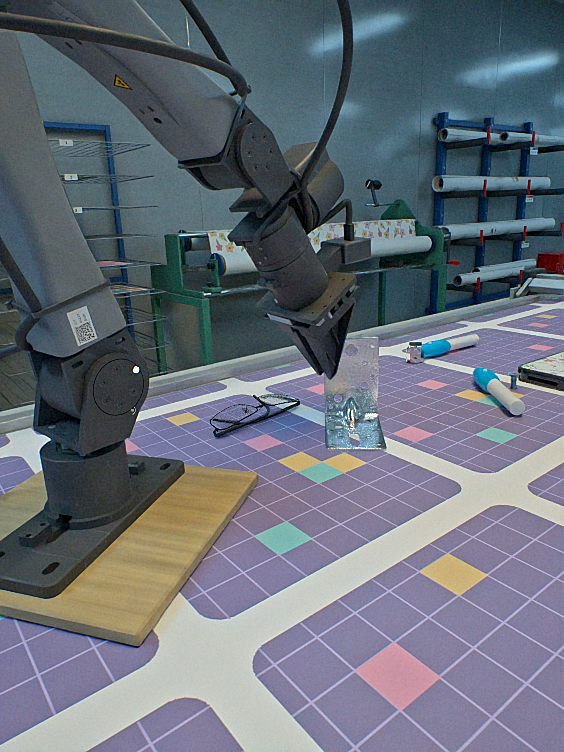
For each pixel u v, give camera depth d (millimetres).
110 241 2862
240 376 851
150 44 294
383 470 529
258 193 527
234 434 629
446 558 394
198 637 330
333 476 521
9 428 664
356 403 660
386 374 831
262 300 623
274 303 606
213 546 419
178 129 432
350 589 366
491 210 4875
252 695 289
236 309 3435
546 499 467
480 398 713
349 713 276
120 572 375
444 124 4158
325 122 3550
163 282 2861
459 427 624
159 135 451
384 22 3673
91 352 388
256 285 2892
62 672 308
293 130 3412
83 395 386
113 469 416
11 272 333
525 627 328
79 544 392
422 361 893
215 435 619
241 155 457
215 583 377
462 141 4075
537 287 1394
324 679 297
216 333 3382
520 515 444
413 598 355
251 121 468
